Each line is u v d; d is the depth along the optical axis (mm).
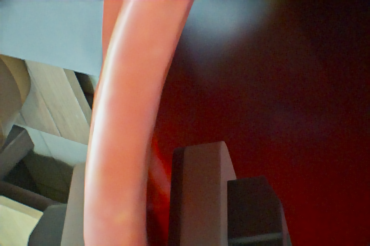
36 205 1817
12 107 1622
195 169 111
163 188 137
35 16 631
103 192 83
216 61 213
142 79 77
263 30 239
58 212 117
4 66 1598
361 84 225
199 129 175
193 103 183
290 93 218
